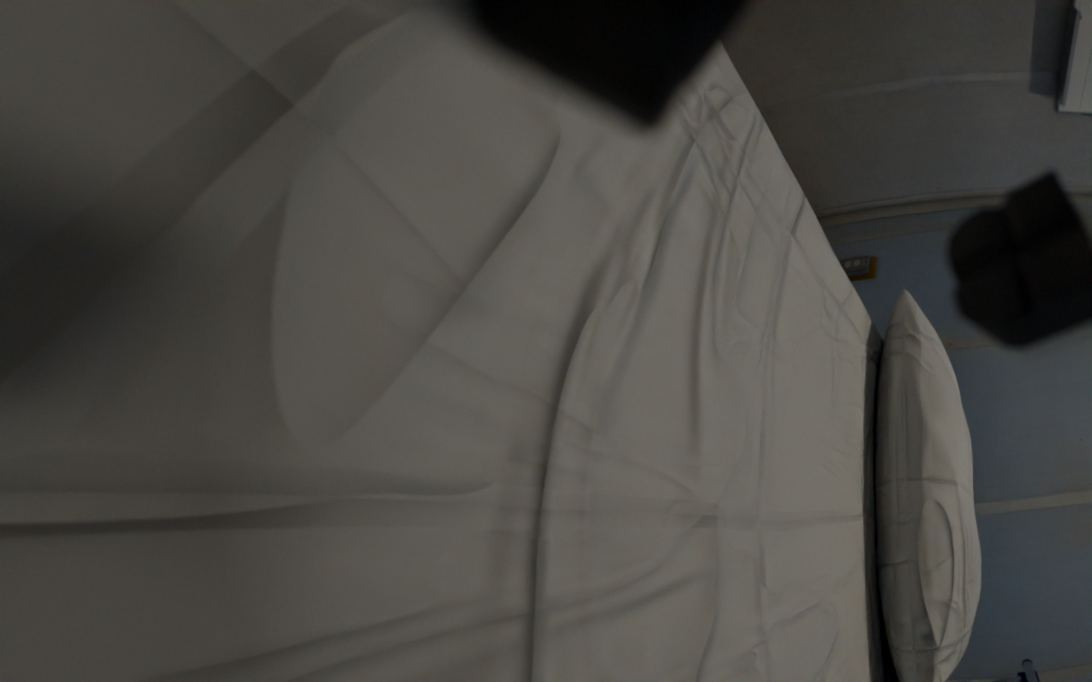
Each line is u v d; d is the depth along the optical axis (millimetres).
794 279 308
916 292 1374
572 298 93
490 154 54
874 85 970
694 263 171
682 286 162
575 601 79
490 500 58
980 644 972
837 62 866
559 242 85
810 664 241
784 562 243
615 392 116
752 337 237
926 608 407
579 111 81
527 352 75
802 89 929
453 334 51
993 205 1513
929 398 533
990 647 968
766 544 224
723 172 190
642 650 101
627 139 109
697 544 156
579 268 95
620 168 109
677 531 143
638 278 129
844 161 1263
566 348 91
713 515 174
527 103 61
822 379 367
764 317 254
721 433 193
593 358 105
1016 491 1128
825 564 314
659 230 140
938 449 510
